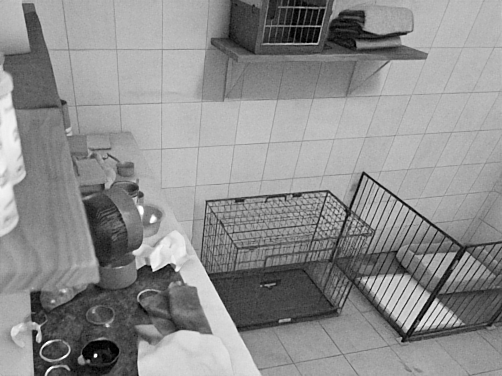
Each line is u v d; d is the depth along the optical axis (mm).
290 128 2156
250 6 1539
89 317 1026
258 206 2220
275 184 2372
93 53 1711
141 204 1331
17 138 469
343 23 1731
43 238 410
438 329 2370
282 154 2250
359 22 1664
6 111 437
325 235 2747
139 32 1700
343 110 2160
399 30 1699
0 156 373
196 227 2444
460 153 2551
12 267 375
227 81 1908
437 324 2454
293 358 2230
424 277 2663
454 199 2813
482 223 2982
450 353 2308
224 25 1758
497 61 2186
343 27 1745
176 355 924
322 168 2376
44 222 432
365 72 2049
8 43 887
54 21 1606
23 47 911
